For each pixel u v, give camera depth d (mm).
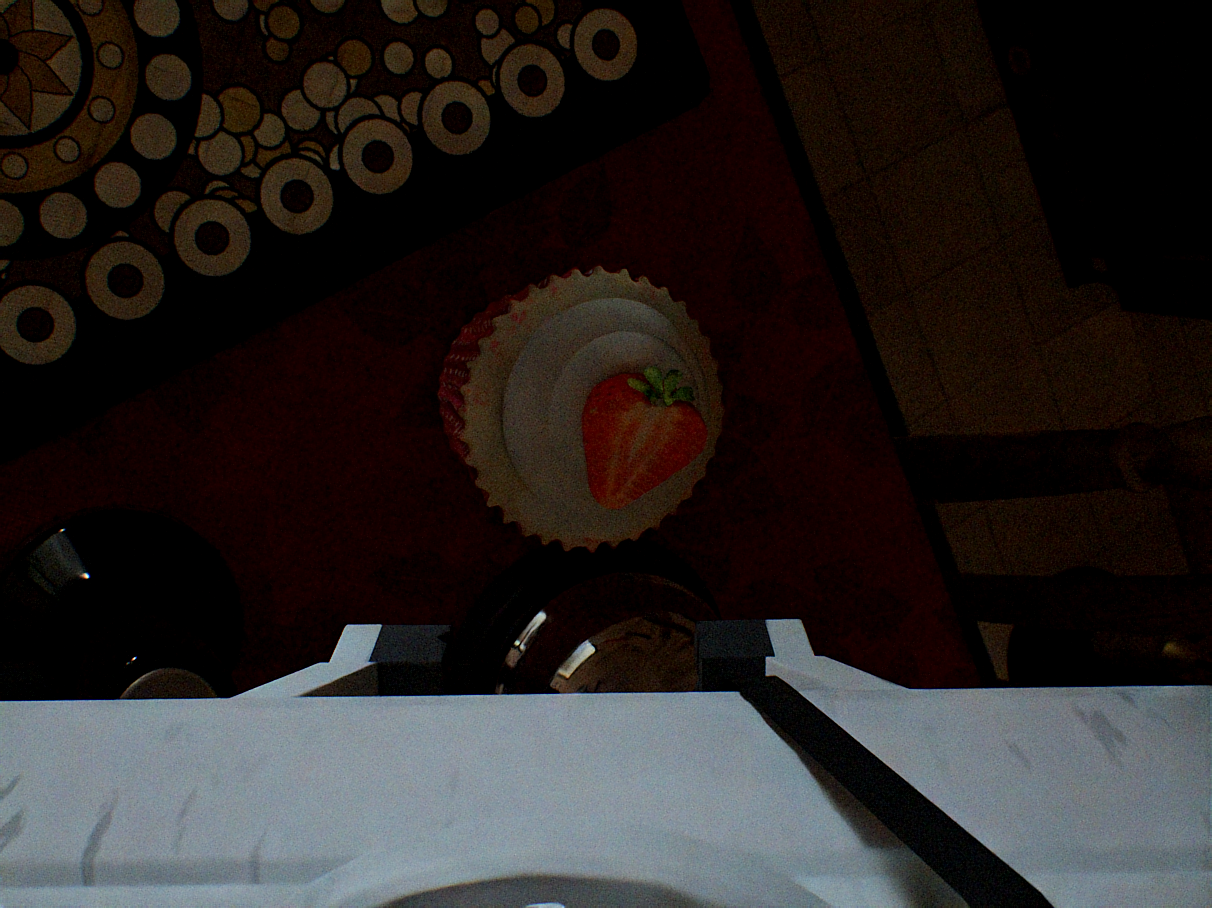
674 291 434
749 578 457
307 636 405
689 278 435
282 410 394
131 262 370
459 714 167
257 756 158
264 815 146
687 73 421
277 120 379
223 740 161
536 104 405
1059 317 1381
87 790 151
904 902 135
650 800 148
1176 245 1293
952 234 1323
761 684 172
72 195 363
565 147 410
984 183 1328
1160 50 1234
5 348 362
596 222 421
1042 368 1382
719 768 154
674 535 445
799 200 446
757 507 455
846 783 135
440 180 397
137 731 163
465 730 163
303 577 402
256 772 154
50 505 374
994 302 1350
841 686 193
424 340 406
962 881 111
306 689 195
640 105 417
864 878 139
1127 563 1455
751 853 138
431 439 411
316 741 161
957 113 1307
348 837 142
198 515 389
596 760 156
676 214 430
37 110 357
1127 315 1412
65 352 367
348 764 156
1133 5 1217
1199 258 1282
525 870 110
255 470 393
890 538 475
